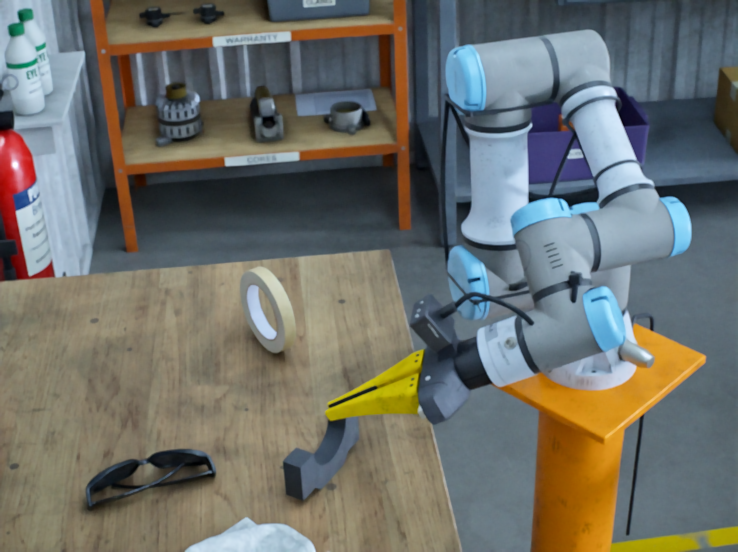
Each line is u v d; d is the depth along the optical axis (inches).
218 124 145.34
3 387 60.14
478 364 46.43
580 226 46.41
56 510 51.91
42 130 95.44
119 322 65.21
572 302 45.10
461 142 149.26
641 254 47.06
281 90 154.09
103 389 59.82
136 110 150.19
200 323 64.89
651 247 47.01
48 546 49.89
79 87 142.23
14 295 68.01
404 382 47.72
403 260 138.26
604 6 152.60
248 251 141.31
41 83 95.21
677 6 153.88
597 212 47.15
